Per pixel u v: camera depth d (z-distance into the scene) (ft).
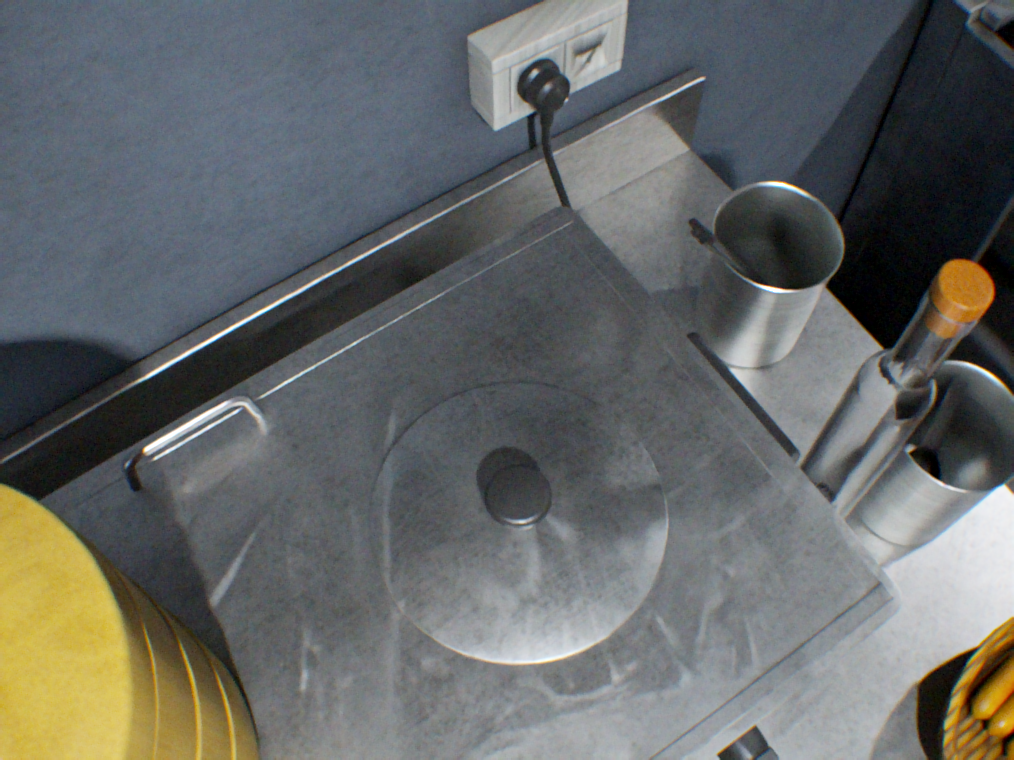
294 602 1.893
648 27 2.626
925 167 3.913
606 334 2.159
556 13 2.282
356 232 2.596
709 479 1.999
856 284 4.764
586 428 2.039
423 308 2.197
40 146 1.786
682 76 2.865
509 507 1.848
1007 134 3.421
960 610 2.441
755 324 2.562
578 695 1.804
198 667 1.493
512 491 1.861
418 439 2.036
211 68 1.897
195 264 2.318
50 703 1.095
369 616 1.879
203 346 2.466
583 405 2.068
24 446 2.338
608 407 2.077
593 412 2.060
